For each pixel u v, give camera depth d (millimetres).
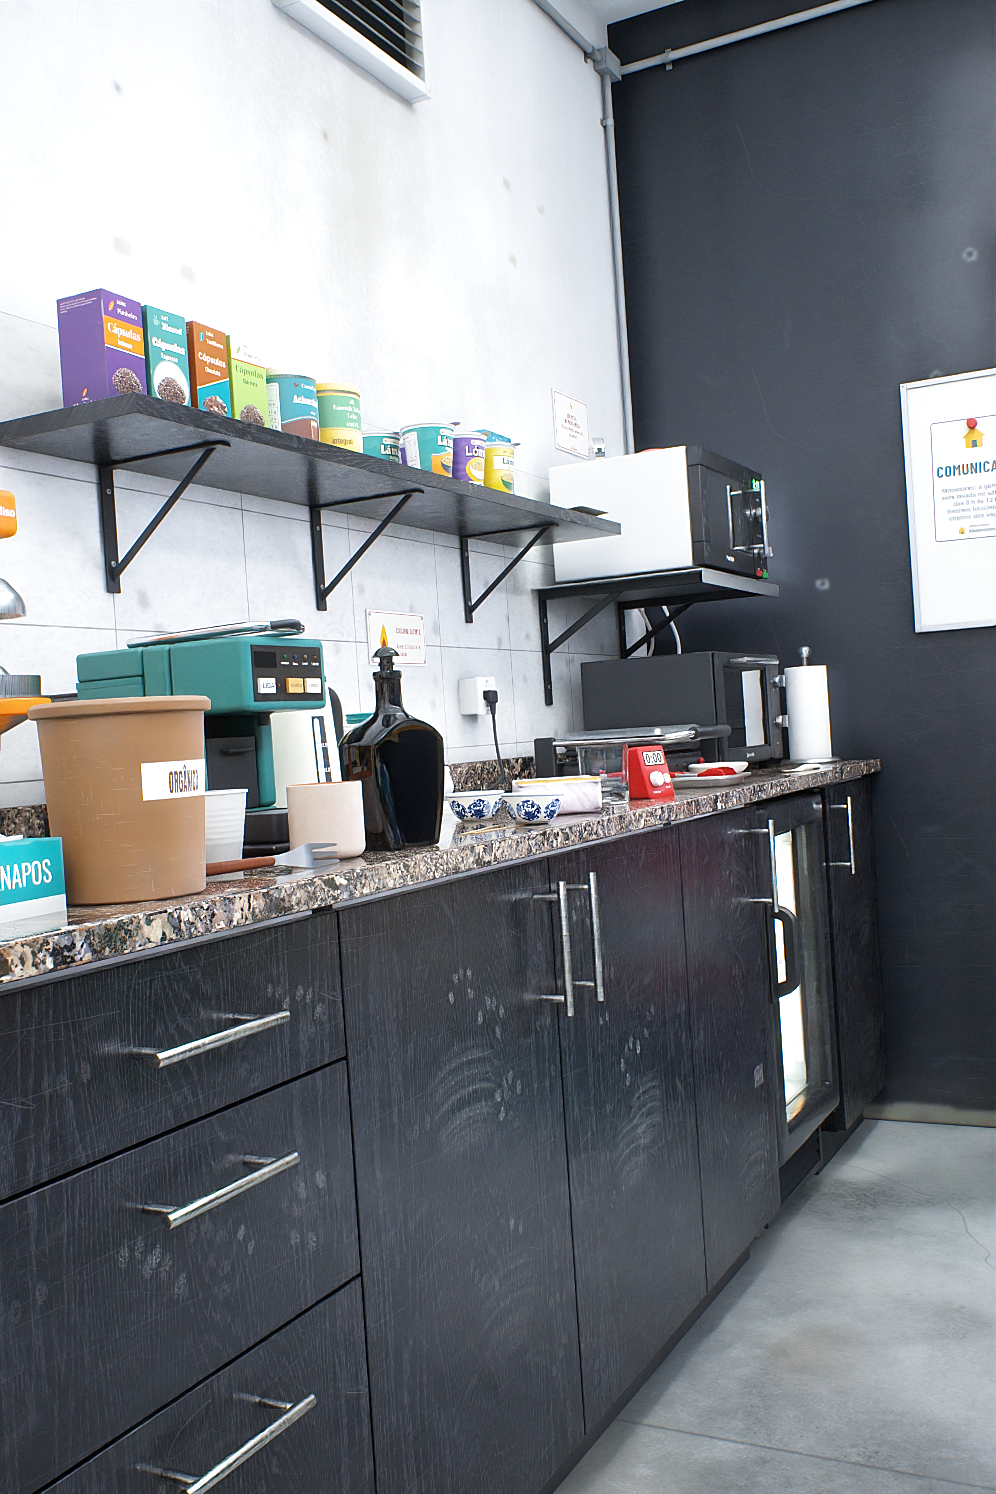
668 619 3470
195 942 1201
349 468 2037
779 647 3520
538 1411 1683
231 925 1176
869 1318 2327
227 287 2178
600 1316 1855
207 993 1184
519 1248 1662
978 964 3325
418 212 2726
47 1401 1005
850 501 3422
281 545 2269
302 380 2043
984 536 3266
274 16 2328
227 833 1444
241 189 2223
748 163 3506
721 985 2356
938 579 3319
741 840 2493
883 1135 3324
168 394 1801
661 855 2141
